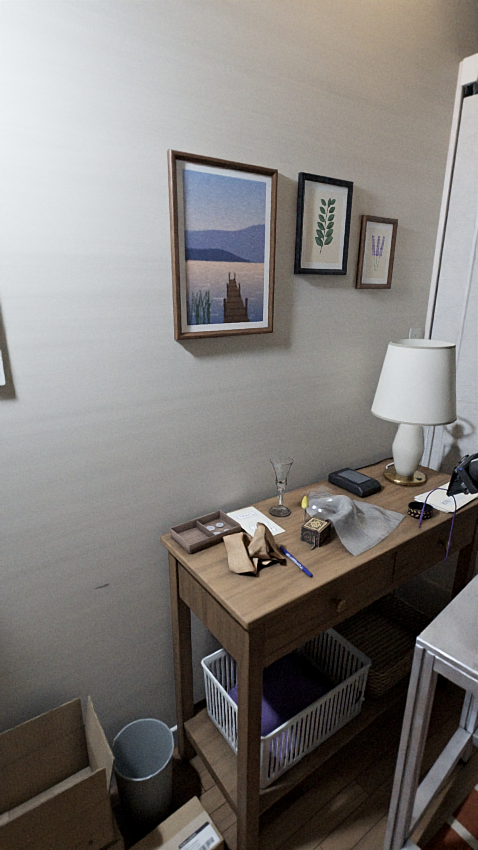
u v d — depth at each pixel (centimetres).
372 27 117.9
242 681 96.8
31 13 76.3
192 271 105.0
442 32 132.9
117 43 84.8
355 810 126.8
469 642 89.4
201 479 123.2
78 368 96.1
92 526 107.6
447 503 132.8
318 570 102.5
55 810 91.0
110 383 101.1
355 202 130.1
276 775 117.8
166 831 114.1
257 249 113.8
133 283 98.3
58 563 104.9
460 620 95.2
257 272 115.6
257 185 109.1
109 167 89.5
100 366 98.8
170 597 123.3
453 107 144.2
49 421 95.4
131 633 122.7
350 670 147.2
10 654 103.8
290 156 113.4
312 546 110.6
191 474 120.8
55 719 108.7
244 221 109.6
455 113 144.4
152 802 116.8
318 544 111.4
